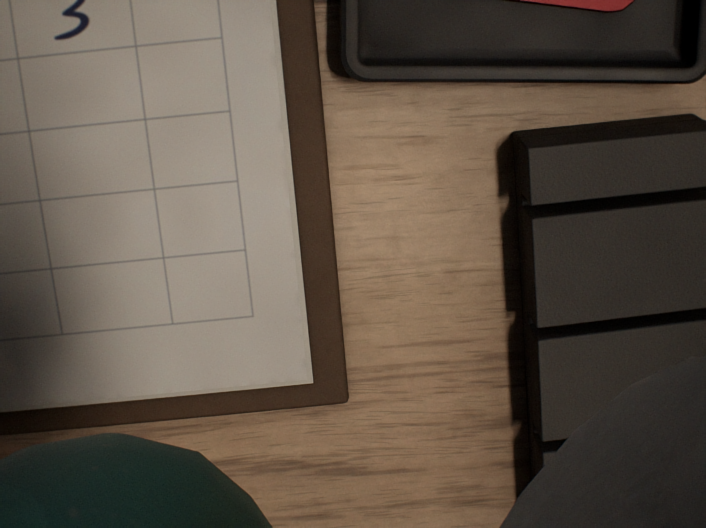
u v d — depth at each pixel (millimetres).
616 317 296
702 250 292
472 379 320
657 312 296
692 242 291
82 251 296
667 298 295
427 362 318
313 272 304
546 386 300
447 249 308
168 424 318
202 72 284
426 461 327
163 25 280
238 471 324
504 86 295
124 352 305
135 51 281
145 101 285
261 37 282
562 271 291
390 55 286
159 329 304
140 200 293
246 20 281
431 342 316
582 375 300
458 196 304
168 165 290
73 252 296
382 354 316
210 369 308
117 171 290
